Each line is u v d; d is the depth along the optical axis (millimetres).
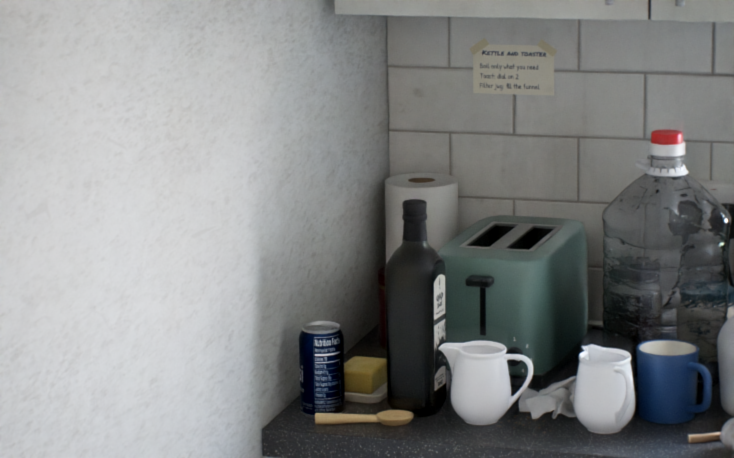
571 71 3266
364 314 3299
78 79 2265
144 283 2461
